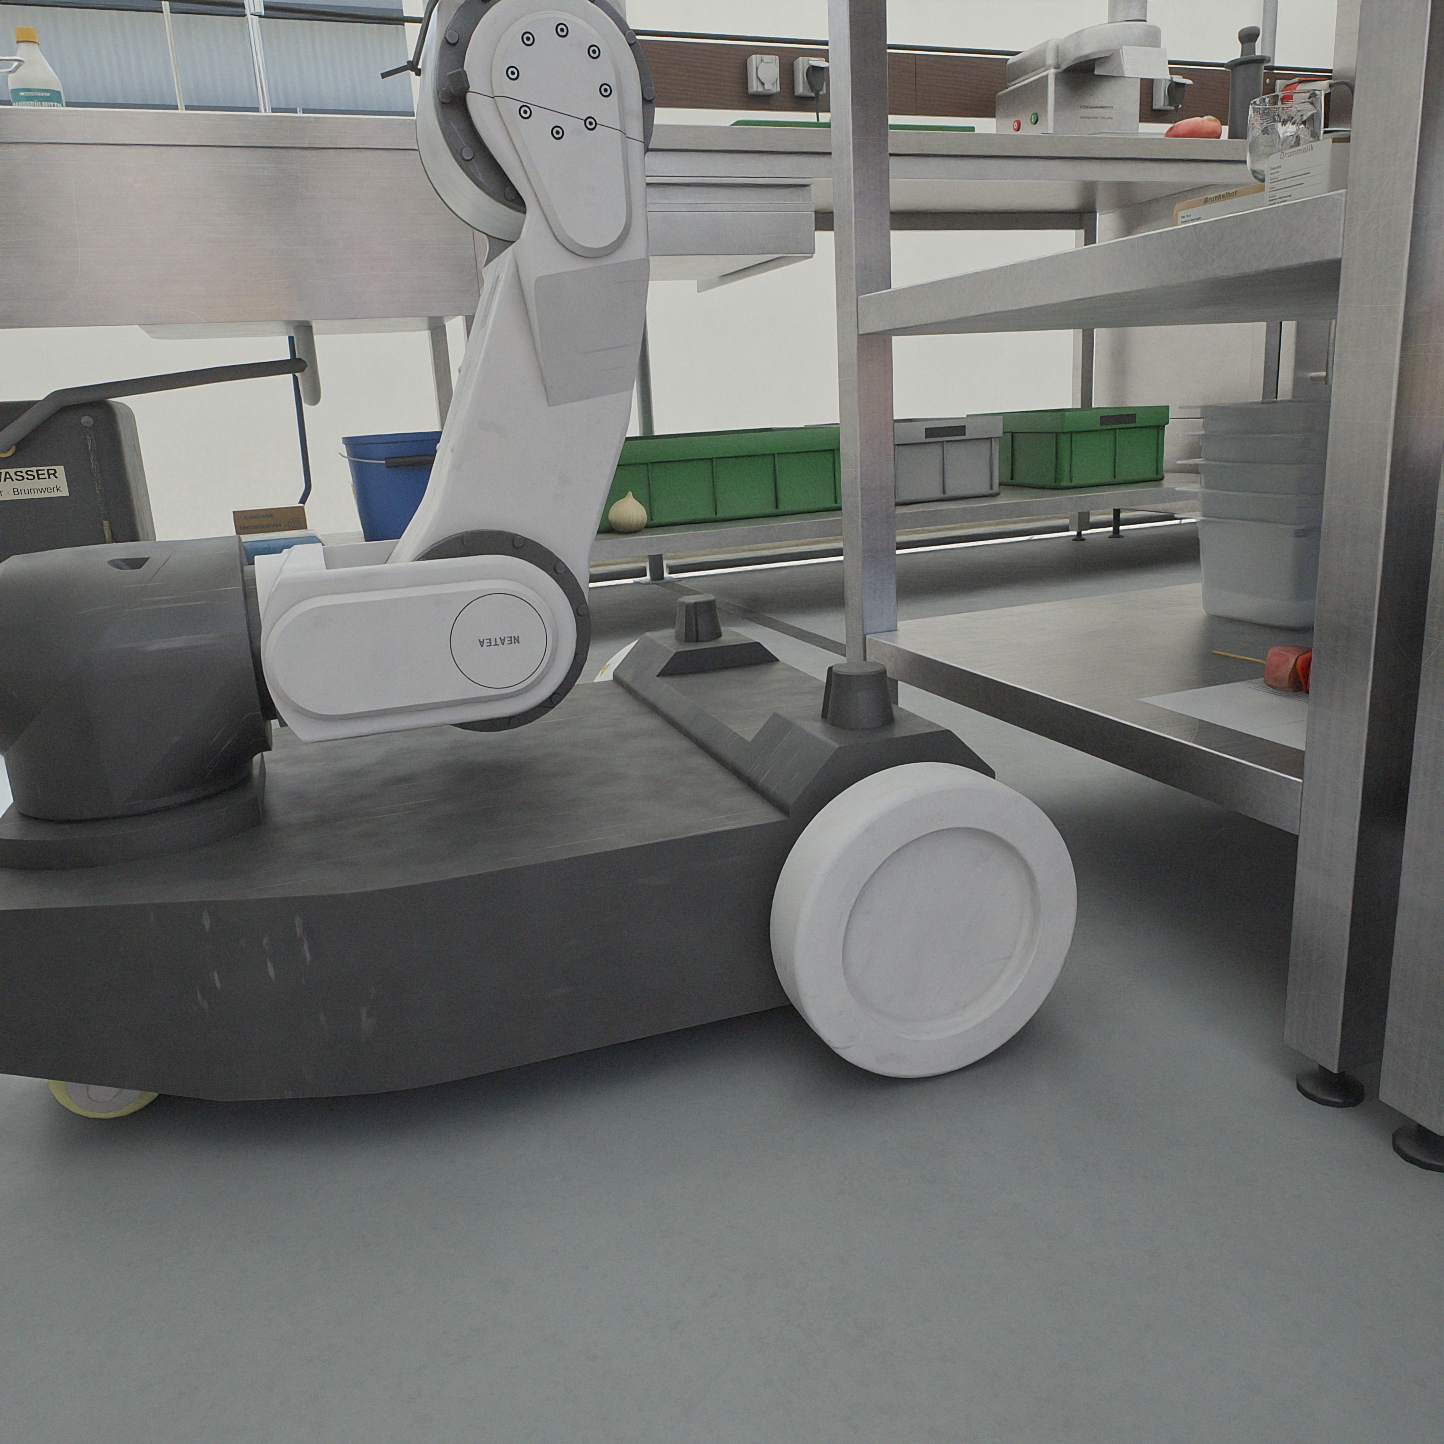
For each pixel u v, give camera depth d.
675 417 2.967
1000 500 2.500
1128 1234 0.613
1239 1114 0.707
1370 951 0.681
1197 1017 0.817
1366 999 0.689
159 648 0.747
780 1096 0.752
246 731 0.788
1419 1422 0.495
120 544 0.787
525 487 0.822
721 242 2.119
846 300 1.114
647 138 0.784
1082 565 2.867
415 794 0.843
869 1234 0.624
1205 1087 0.736
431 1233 0.644
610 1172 0.687
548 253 0.757
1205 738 0.779
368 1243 0.639
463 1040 0.711
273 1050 0.698
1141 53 2.611
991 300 0.904
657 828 0.747
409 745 0.971
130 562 0.769
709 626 1.112
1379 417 0.605
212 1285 0.614
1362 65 0.586
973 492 2.584
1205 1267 0.587
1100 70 2.664
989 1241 0.614
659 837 0.731
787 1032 0.828
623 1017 0.743
